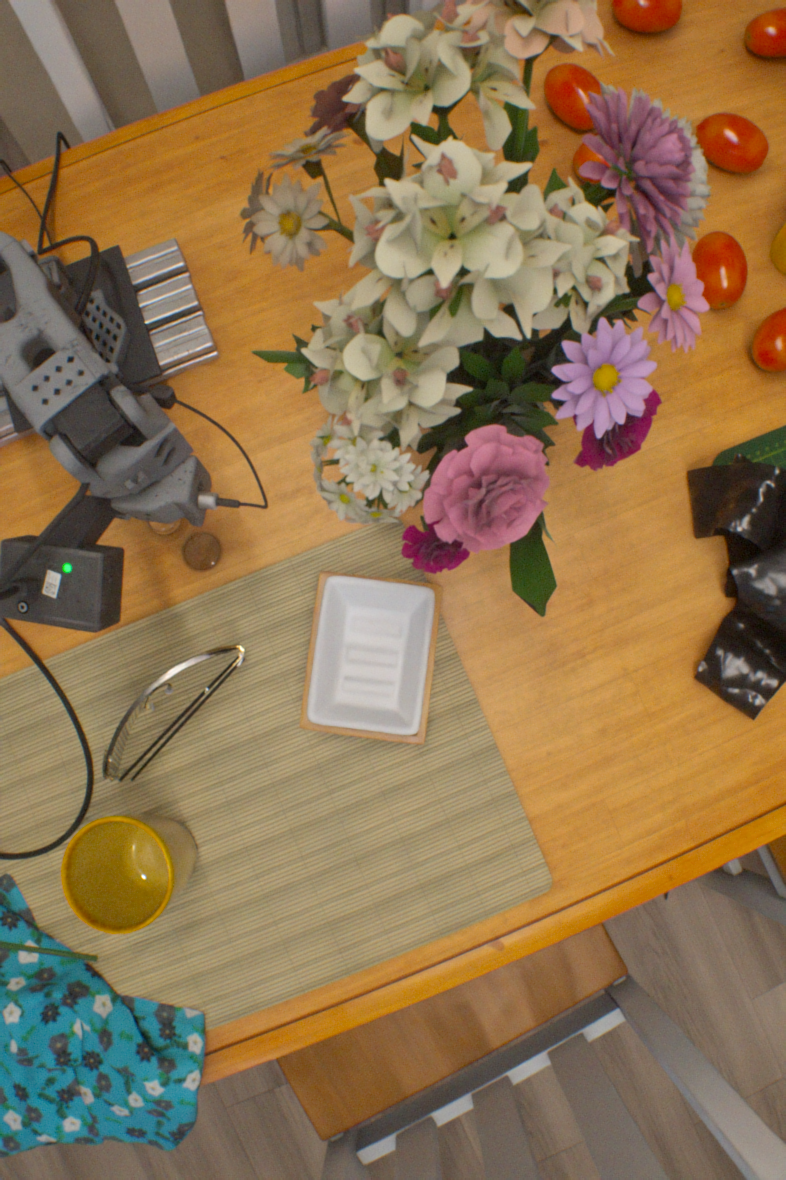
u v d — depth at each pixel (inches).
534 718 27.17
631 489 28.46
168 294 28.45
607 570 27.99
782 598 25.69
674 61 31.56
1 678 27.24
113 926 22.03
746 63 31.59
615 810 26.66
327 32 32.56
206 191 30.46
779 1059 52.35
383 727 25.07
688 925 53.97
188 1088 24.23
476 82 13.72
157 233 30.16
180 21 50.35
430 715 27.06
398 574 27.84
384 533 28.07
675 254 15.82
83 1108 24.85
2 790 26.62
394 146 30.78
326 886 26.15
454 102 14.65
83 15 46.72
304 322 29.51
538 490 16.73
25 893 26.05
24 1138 24.73
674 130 15.01
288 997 25.55
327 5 30.94
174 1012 25.34
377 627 26.54
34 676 27.26
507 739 27.06
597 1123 28.14
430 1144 32.83
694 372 29.20
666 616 27.73
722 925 53.95
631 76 31.41
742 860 54.68
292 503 28.38
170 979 25.62
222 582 27.92
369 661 26.37
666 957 53.62
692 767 26.89
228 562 28.04
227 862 26.27
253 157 30.71
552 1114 51.87
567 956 36.81
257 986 25.60
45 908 25.97
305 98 31.18
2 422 27.65
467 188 12.05
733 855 26.63
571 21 14.05
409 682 25.78
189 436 28.79
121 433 17.99
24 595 17.97
